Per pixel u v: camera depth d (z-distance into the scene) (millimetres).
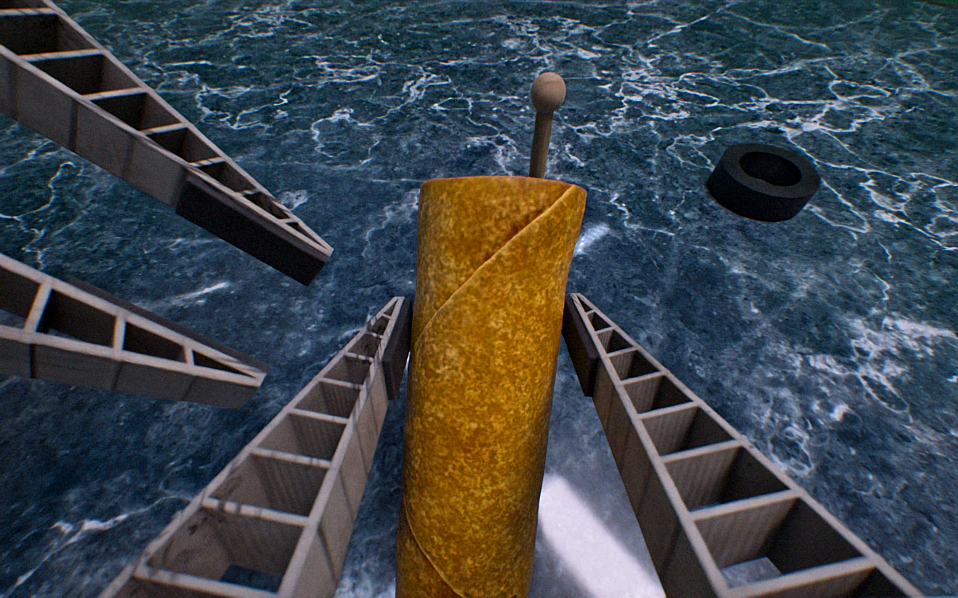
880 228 254
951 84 371
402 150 302
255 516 55
